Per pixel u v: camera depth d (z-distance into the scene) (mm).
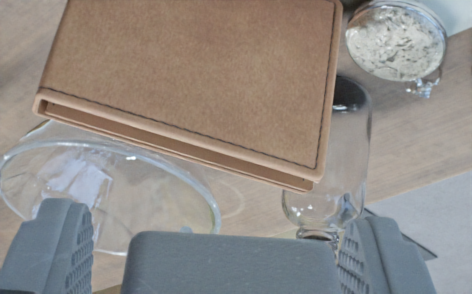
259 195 553
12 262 175
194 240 134
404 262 185
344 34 409
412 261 186
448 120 454
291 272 128
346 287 207
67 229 189
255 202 562
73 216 194
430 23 374
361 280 190
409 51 386
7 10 431
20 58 466
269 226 587
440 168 494
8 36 450
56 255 180
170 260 128
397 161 495
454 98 437
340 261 218
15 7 429
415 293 175
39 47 455
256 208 569
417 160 491
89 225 212
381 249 190
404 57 389
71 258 182
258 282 125
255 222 585
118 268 689
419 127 463
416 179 508
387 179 513
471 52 404
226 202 568
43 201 201
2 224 654
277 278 126
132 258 129
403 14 374
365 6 380
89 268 217
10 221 647
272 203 560
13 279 169
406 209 2398
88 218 203
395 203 2380
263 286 124
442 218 2410
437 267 2675
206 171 538
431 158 487
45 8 426
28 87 489
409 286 177
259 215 576
